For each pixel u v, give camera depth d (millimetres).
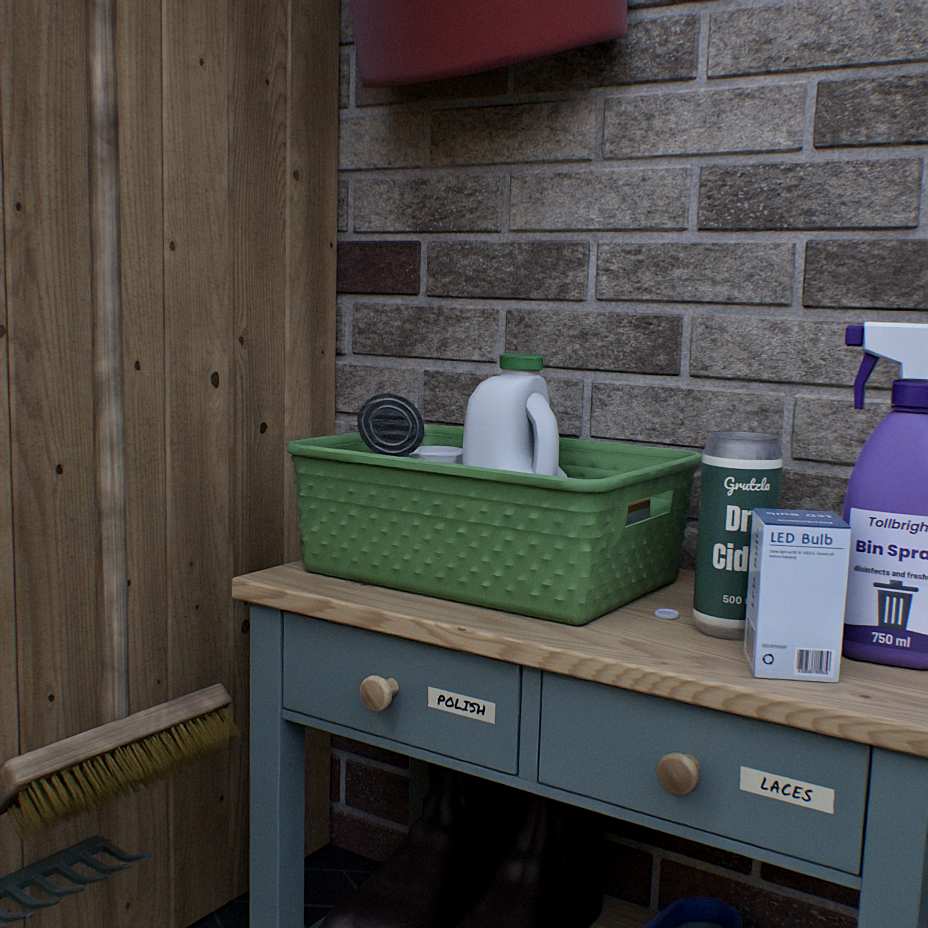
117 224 1035
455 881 1256
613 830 1358
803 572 877
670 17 1213
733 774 895
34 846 1185
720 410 1231
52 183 1120
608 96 1265
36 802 1020
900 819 825
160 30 1211
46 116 1106
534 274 1337
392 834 1550
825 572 875
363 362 1496
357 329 1491
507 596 1051
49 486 1154
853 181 1128
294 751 1185
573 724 970
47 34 1098
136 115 1197
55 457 1156
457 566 1074
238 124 1318
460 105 1373
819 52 1134
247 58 1319
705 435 1243
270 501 1431
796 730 863
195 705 1162
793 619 883
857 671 917
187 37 1242
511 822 1438
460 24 1167
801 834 870
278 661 1151
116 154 1027
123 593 1083
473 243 1379
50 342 1137
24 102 1085
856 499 929
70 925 1236
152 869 1329
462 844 1276
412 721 1067
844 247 1141
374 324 1475
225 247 1321
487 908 1182
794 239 1171
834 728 834
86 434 1185
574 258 1306
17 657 1148
